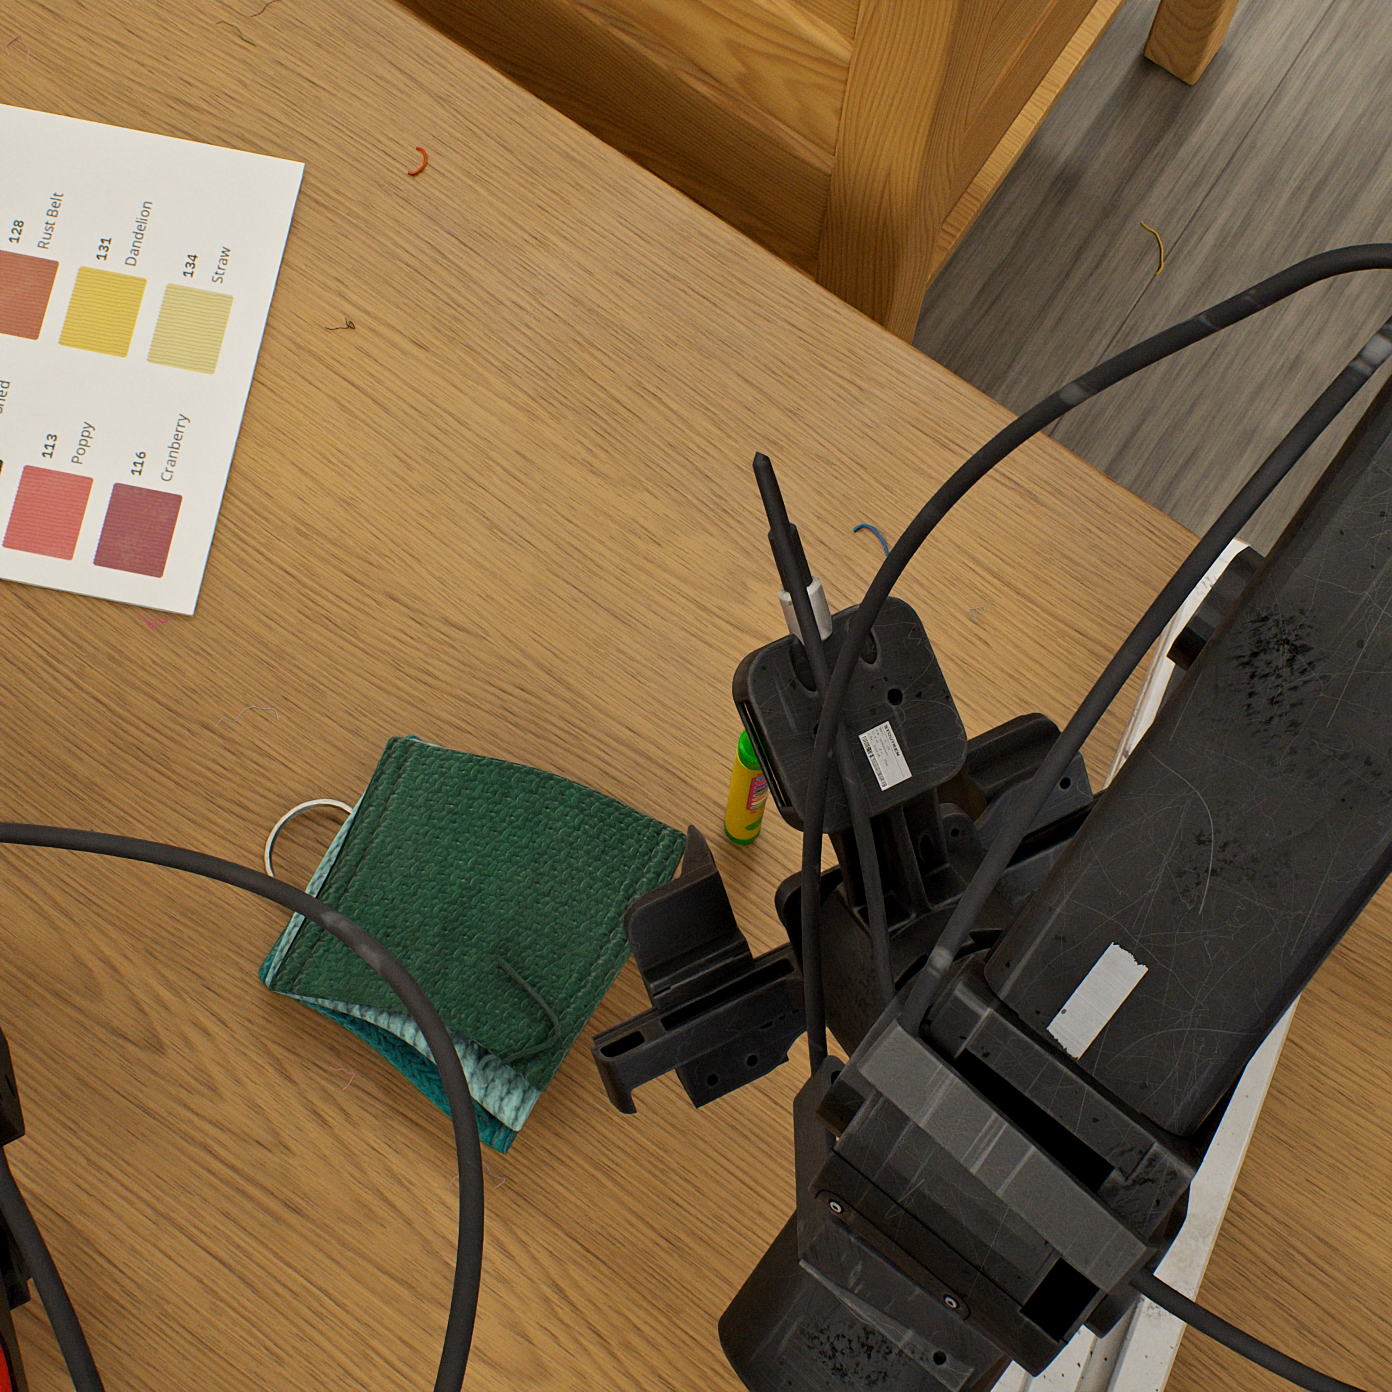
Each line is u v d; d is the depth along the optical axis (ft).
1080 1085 1.657
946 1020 1.677
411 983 1.615
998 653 2.953
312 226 3.067
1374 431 1.513
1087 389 1.612
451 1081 1.539
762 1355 1.979
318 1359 2.669
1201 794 1.598
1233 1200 2.776
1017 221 5.955
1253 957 1.611
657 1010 2.283
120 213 3.049
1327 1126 2.807
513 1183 2.736
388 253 3.062
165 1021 2.767
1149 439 5.804
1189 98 6.082
